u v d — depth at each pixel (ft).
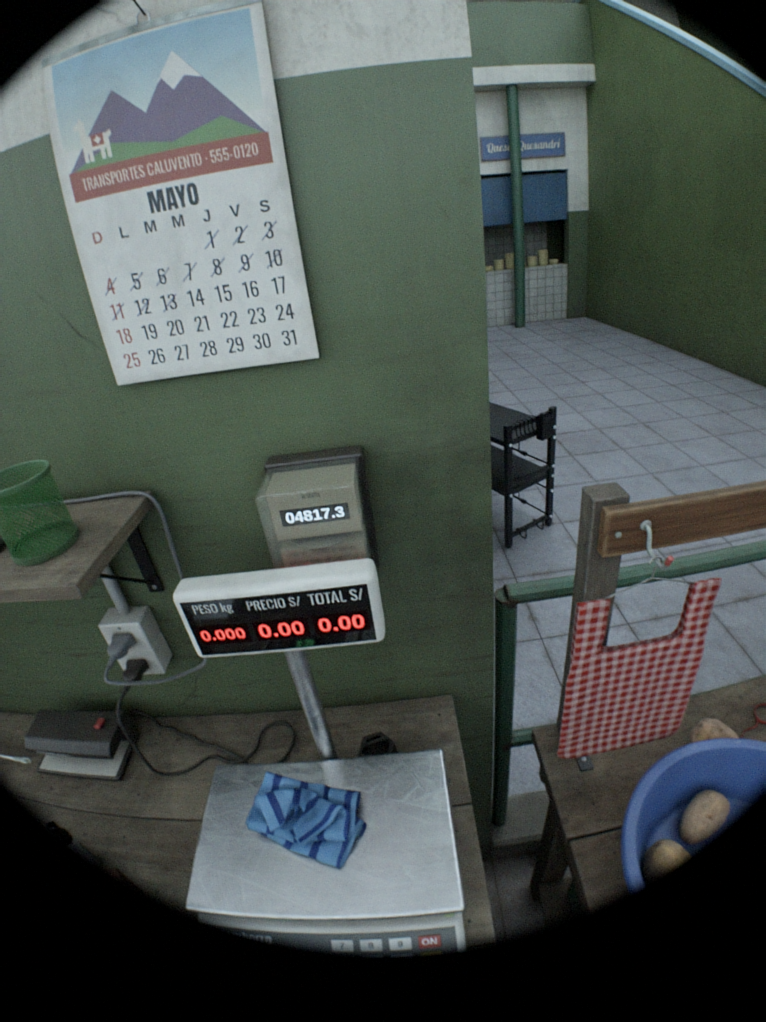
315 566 1.637
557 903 2.898
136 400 1.869
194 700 2.643
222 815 1.787
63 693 2.616
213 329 1.728
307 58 1.408
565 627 6.353
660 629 6.031
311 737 2.505
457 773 2.223
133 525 1.846
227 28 1.325
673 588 6.683
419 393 1.910
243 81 1.398
